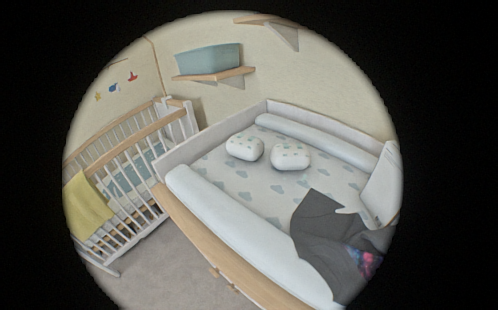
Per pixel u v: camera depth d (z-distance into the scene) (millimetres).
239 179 416
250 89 698
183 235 1335
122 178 1158
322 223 299
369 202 286
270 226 287
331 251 225
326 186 364
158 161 424
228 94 819
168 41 824
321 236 280
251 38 500
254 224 291
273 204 352
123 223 954
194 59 536
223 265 297
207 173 446
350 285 176
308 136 474
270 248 255
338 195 340
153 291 987
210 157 493
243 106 801
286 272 224
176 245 1273
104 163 711
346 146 412
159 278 1069
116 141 1248
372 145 397
